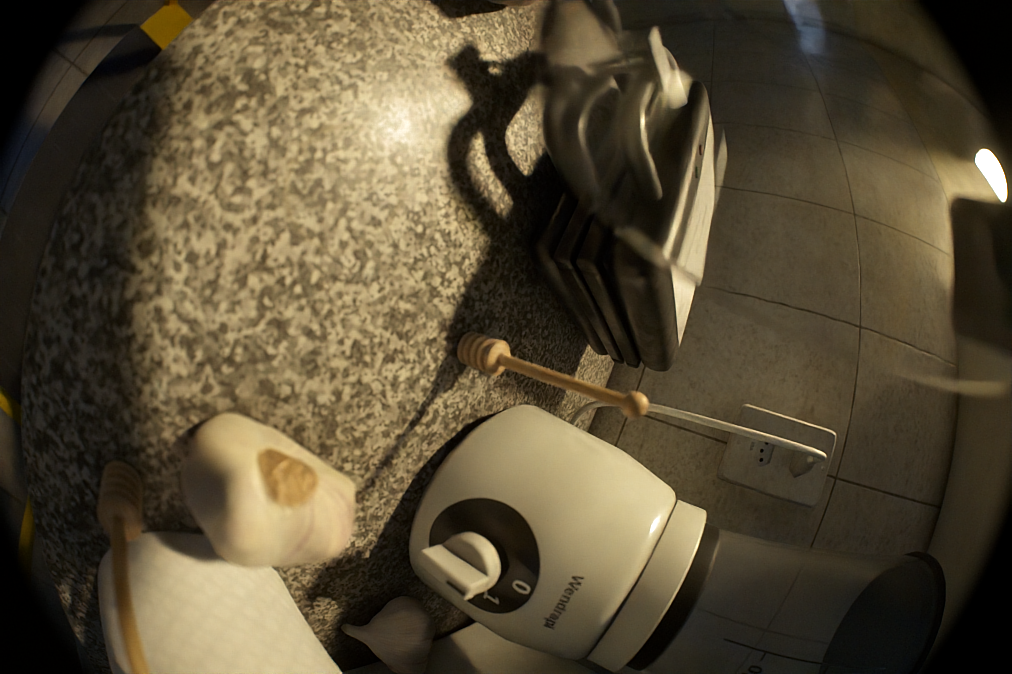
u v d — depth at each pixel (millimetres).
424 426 190
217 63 59
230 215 87
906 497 148
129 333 63
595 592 129
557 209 207
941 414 138
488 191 184
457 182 165
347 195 122
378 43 105
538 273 244
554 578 137
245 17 56
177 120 57
